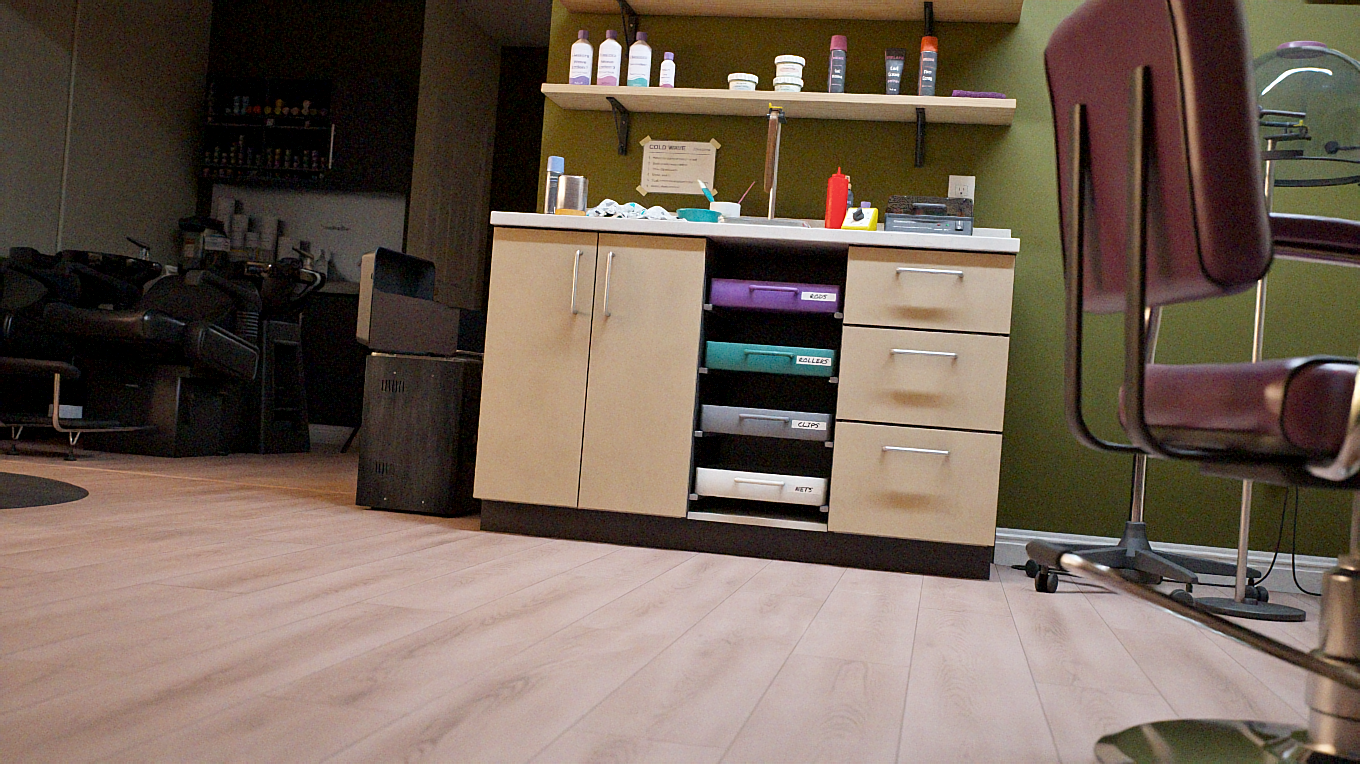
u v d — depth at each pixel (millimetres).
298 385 6758
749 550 3709
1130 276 1521
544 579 2967
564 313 3751
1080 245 1699
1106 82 1626
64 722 1536
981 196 4045
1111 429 3959
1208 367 1604
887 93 3982
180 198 8297
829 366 3639
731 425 3684
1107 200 1653
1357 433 1332
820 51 4145
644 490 3697
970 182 4030
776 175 3899
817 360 3645
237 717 1615
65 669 1791
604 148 4264
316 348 7808
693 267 3687
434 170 8522
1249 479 1598
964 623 2795
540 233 3770
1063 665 2393
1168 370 1710
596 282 3737
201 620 2200
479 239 9392
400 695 1789
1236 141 1397
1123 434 3953
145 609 2258
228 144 8236
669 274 3699
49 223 7121
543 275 3765
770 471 4059
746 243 3782
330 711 1677
